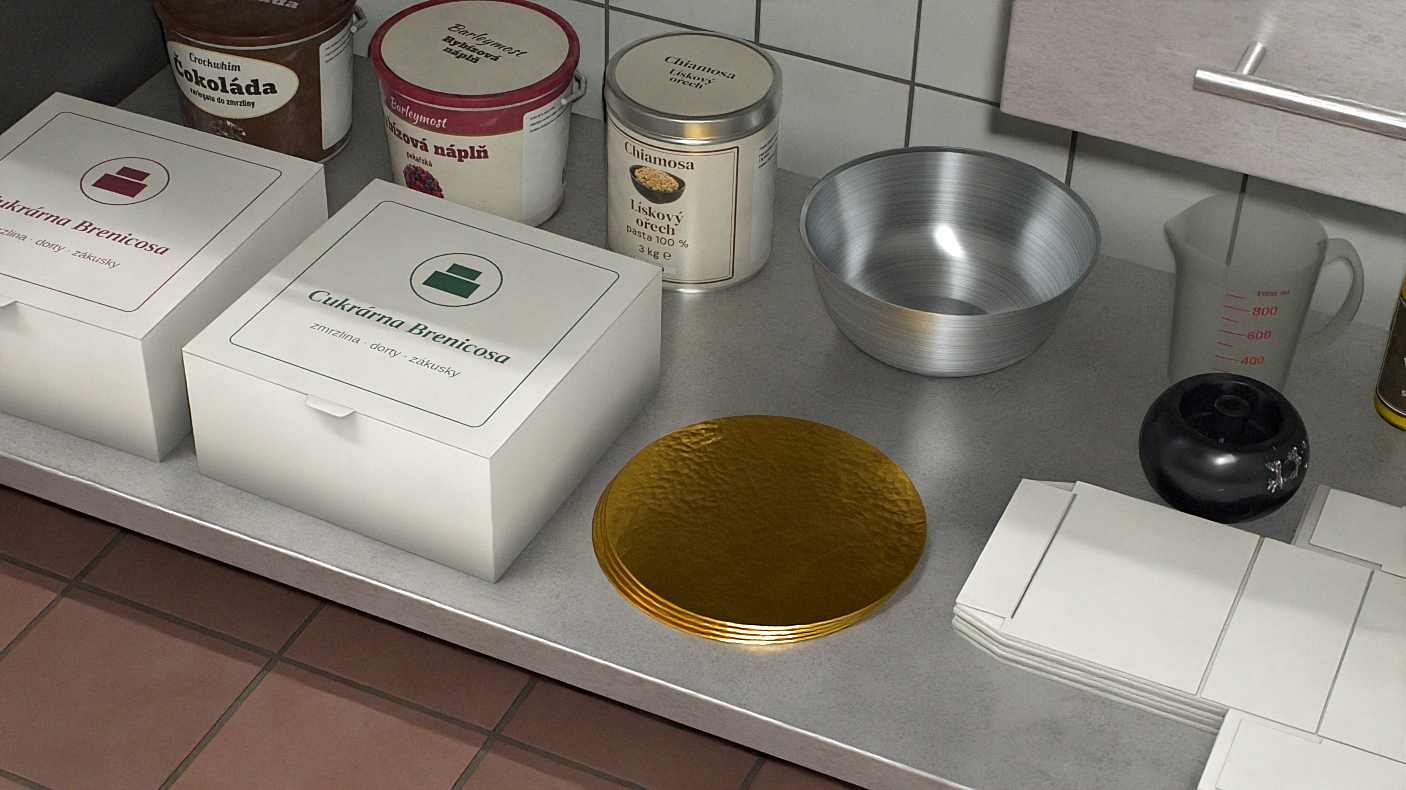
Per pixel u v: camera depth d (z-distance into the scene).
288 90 2.059
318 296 1.774
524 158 2.003
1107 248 2.088
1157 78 1.200
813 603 1.681
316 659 1.922
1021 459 1.833
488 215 1.865
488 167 1.994
